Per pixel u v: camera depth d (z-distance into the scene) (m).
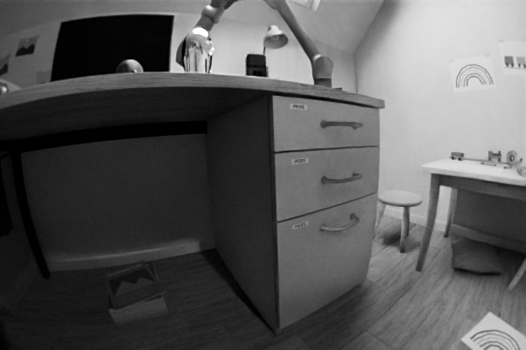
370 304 0.640
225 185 0.786
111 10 0.685
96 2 0.602
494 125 0.756
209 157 0.978
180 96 0.398
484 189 0.525
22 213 0.508
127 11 0.739
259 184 0.523
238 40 1.085
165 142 0.967
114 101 0.342
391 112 1.388
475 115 0.855
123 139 0.856
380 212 1.111
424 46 1.047
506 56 0.582
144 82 0.292
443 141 1.071
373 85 1.484
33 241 0.540
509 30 0.500
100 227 0.821
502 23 0.523
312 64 0.670
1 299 0.213
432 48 1.002
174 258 1.006
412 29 1.083
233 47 1.077
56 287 0.550
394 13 1.160
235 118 0.625
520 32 0.438
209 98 0.450
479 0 0.588
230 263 0.883
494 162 0.706
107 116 0.491
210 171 0.988
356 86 1.631
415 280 0.714
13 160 0.470
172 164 0.997
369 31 1.397
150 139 0.926
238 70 1.113
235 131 0.634
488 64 0.703
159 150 0.955
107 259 0.832
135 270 0.725
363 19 1.313
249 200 0.592
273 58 1.214
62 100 0.240
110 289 0.572
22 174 0.525
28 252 0.528
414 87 1.190
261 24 1.137
